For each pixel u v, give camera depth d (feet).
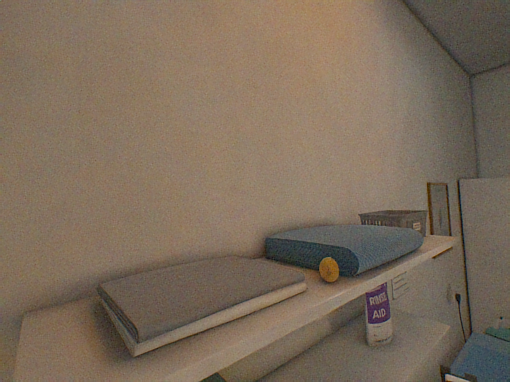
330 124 3.450
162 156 1.986
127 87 1.856
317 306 1.383
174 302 1.175
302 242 2.135
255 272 1.603
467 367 4.984
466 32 6.600
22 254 1.450
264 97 2.712
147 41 1.969
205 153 2.226
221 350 1.003
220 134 2.336
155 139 1.960
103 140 1.737
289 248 2.258
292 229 2.852
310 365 2.588
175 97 2.084
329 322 3.166
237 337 1.090
